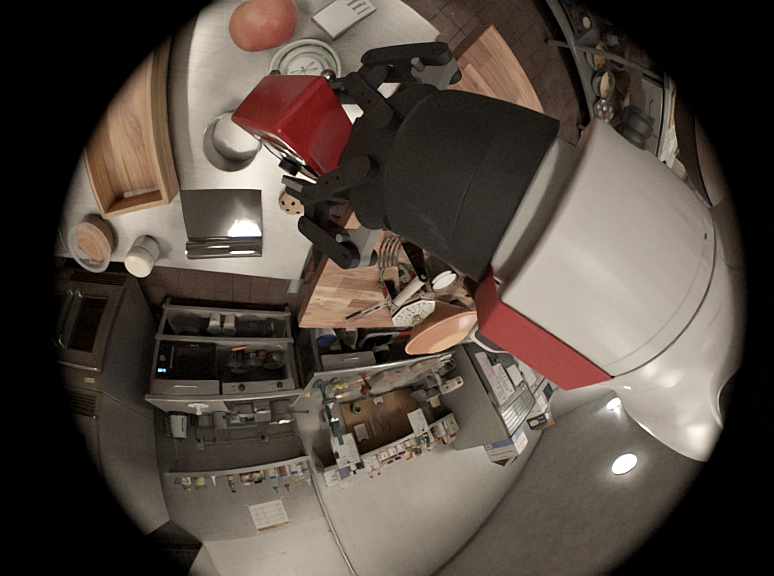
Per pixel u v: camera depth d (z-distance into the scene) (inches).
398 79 3.51
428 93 2.69
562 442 112.83
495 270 2.78
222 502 32.86
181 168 7.16
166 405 31.45
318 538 40.72
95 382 11.44
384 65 3.21
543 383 132.07
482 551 48.24
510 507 73.98
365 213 3.91
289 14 2.88
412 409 101.02
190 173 7.75
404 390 106.47
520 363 127.67
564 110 39.90
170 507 19.43
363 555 41.76
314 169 4.85
